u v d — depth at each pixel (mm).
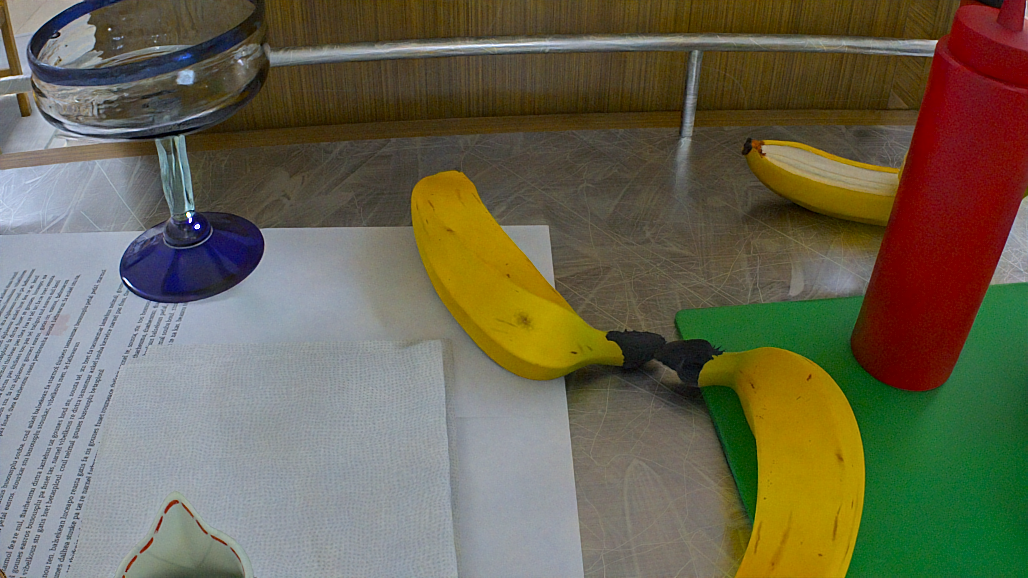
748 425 385
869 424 385
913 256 363
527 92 616
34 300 451
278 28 565
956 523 338
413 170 558
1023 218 531
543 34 590
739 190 546
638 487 363
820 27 605
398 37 580
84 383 402
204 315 444
